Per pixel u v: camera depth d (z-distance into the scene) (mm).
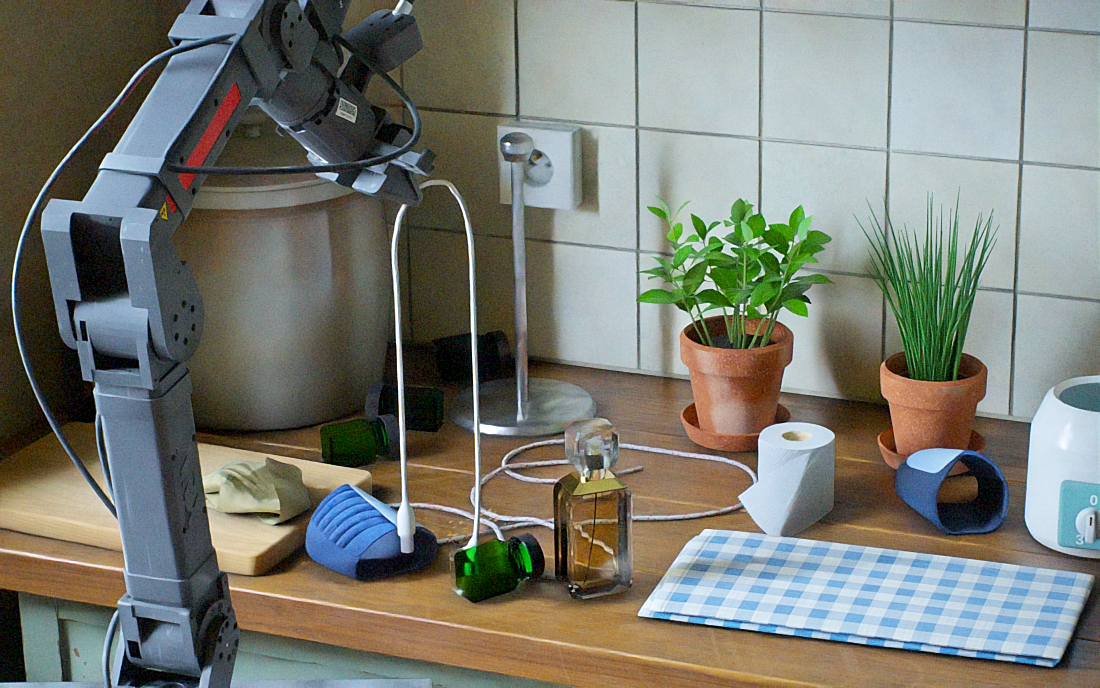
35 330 2788
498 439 2681
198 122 1928
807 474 2467
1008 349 2678
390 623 2313
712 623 2269
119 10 2866
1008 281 2656
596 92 2760
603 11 2729
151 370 1901
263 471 2489
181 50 1962
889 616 2258
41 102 2750
